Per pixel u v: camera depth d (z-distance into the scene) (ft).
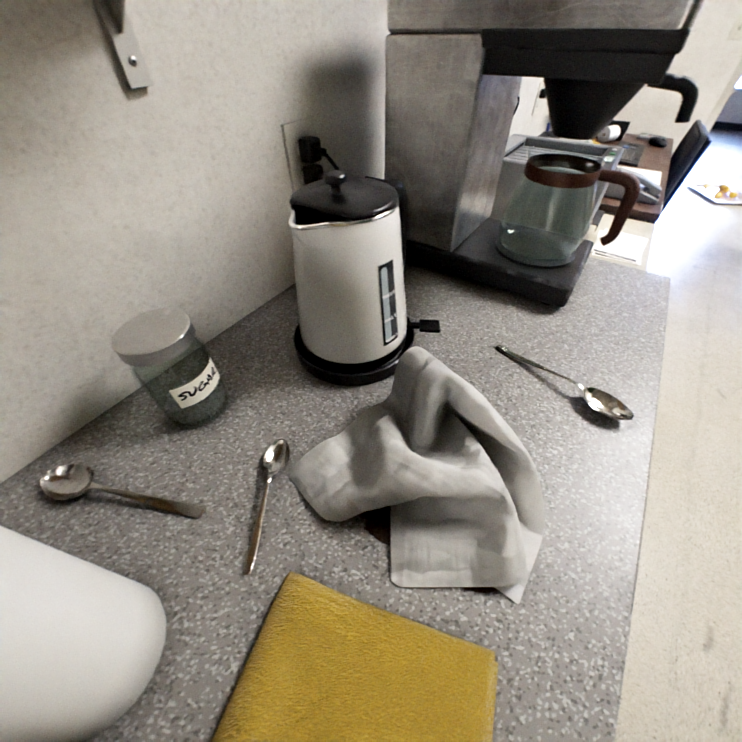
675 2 0.999
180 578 0.984
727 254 8.191
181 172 1.305
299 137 1.672
